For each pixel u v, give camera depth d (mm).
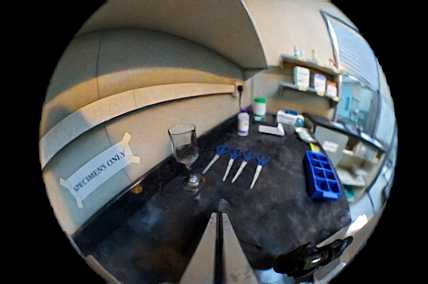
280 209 183
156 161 245
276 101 953
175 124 284
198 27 153
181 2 53
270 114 1007
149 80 177
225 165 344
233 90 556
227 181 281
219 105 488
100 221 71
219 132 503
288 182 250
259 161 345
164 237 133
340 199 128
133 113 167
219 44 272
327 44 298
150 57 153
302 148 403
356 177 433
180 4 58
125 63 110
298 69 573
